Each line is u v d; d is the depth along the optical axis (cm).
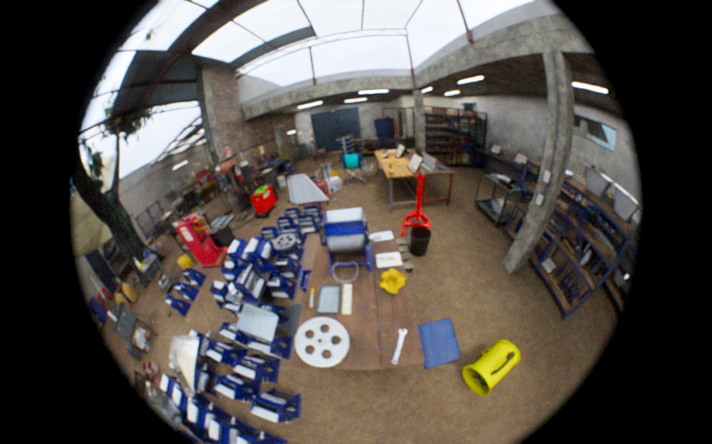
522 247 126.8
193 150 592.2
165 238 339.1
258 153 516.7
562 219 156.8
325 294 96.3
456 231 244.8
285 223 289.6
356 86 387.3
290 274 201.4
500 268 160.4
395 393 75.2
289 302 173.3
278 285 158.1
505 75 155.7
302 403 67.4
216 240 249.5
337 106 831.8
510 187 191.7
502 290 133.0
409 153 423.4
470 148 484.5
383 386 83.4
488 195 327.7
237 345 112.1
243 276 134.2
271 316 123.0
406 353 57.8
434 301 152.7
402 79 370.0
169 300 112.2
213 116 278.6
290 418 45.5
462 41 124.7
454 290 157.6
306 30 241.6
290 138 802.0
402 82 375.3
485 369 52.8
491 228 231.0
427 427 35.5
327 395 77.6
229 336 96.3
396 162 354.3
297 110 741.0
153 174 334.6
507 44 58.5
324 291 98.4
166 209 424.9
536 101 172.8
